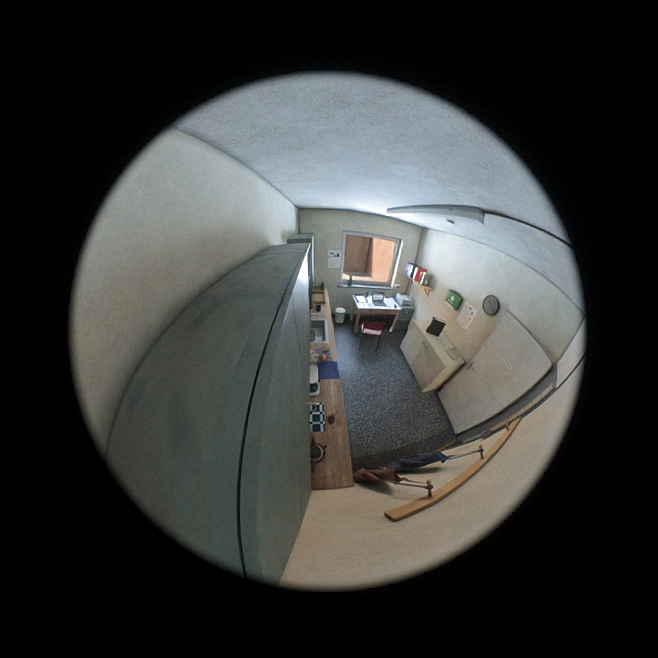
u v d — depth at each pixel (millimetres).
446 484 238
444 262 2059
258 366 168
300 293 489
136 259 93
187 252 250
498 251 857
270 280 388
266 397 138
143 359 133
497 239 590
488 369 1156
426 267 2635
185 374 138
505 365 876
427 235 2337
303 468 307
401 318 3456
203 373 146
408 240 2669
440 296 2335
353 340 3351
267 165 396
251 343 196
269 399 145
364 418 1986
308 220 2388
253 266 530
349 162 414
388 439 1689
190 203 185
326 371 1634
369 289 3550
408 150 201
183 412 99
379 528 141
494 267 1011
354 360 2900
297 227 2330
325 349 1857
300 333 487
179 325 220
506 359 870
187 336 196
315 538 122
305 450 406
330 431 1117
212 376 145
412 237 2609
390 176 496
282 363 221
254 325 228
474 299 1511
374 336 3393
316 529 173
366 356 2987
